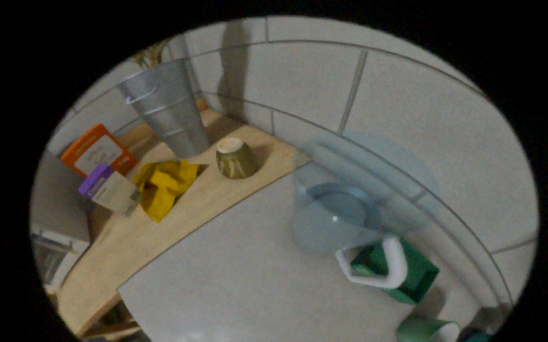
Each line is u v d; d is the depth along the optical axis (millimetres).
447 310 206
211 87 387
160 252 272
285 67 190
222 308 231
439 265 254
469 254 203
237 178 338
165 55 197
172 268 259
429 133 145
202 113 519
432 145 156
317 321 222
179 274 255
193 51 224
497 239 135
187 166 344
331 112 235
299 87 222
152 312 217
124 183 263
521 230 84
